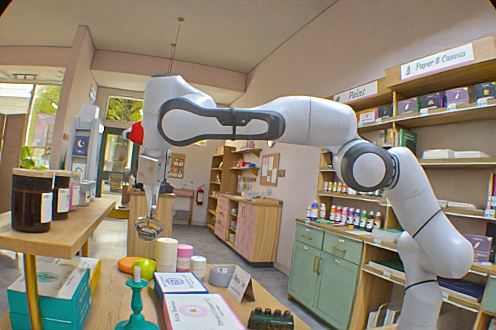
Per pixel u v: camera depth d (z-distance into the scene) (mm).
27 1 2800
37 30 3780
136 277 544
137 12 3650
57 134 3884
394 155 579
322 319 2327
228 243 4903
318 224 2475
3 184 2641
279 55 4592
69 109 4072
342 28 2975
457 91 1448
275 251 4027
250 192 4510
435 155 1570
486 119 1413
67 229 421
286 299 2836
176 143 570
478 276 1369
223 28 4154
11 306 391
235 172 5938
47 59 4536
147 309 670
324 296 2254
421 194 575
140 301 544
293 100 588
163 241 881
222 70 5898
